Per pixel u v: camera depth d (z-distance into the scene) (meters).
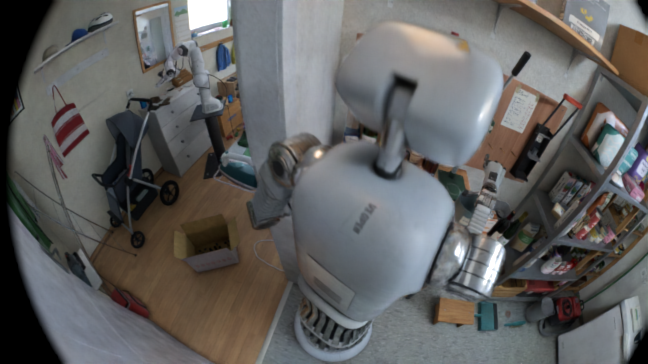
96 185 1.171
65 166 0.777
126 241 1.376
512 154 0.970
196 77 1.510
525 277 1.036
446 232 0.298
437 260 0.274
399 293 0.278
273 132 0.607
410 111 0.197
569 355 0.704
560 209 0.883
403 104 0.218
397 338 1.226
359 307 0.358
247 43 0.442
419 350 1.154
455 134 0.181
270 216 0.615
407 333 1.252
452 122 0.179
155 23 1.323
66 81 0.600
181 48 1.315
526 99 0.767
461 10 0.645
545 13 0.366
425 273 0.267
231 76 2.811
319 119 0.903
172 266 1.363
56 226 0.660
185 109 1.879
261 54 0.457
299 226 0.335
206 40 2.170
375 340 1.214
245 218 1.831
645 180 0.512
